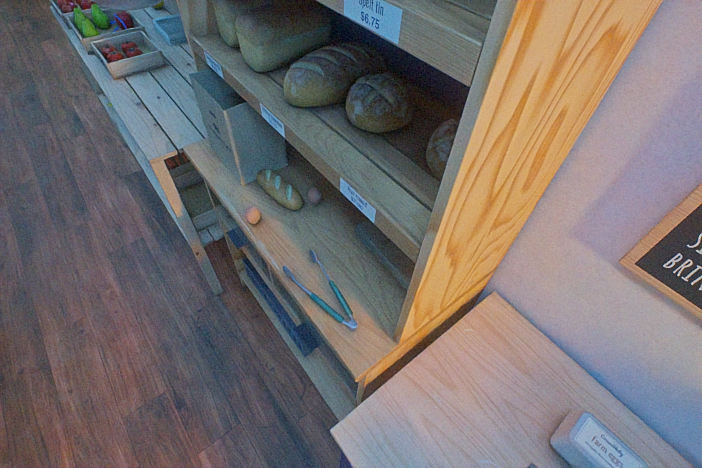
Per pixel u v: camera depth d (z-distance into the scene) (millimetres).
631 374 809
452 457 760
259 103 806
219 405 1545
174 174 1789
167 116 1346
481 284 979
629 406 854
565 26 357
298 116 786
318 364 1531
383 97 703
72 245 2035
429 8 403
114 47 1544
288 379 1624
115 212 2201
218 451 1439
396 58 903
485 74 335
